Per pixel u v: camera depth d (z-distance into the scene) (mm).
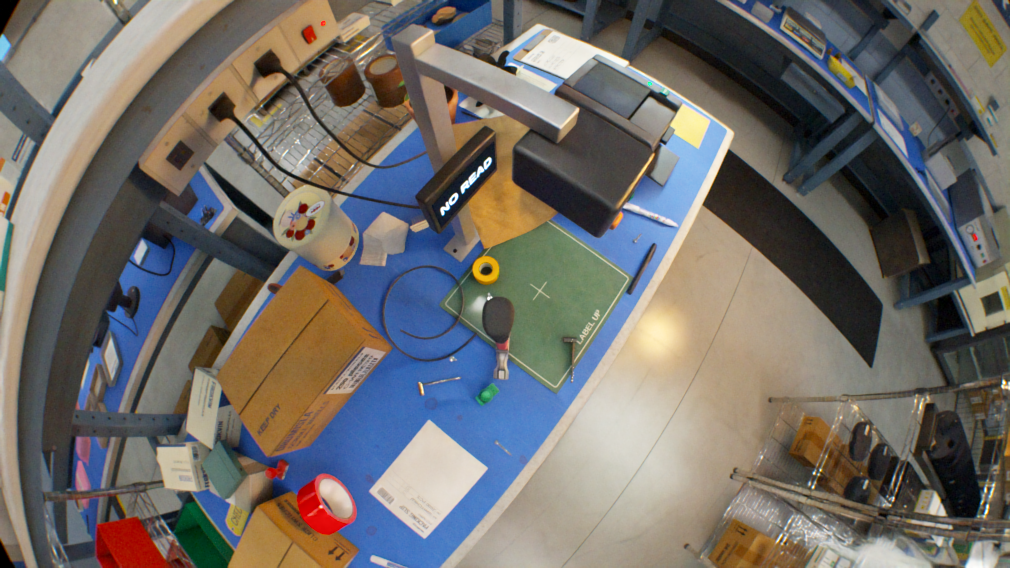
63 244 89
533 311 677
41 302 74
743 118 1982
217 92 295
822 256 1684
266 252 962
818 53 1027
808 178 1717
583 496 1344
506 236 715
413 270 700
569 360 652
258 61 321
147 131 130
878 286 1651
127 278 653
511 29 884
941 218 868
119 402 541
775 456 1366
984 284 705
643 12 1540
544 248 714
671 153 755
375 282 691
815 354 1518
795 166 1663
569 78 651
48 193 59
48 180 60
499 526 1301
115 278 286
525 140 253
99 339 580
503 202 736
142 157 247
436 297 685
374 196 748
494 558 1254
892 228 1514
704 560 1063
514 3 785
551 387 638
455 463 596
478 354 656
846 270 1664
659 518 1305
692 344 1537
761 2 1194
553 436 617
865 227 1788
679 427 1428
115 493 344
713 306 1591
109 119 87
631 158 251
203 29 123
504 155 774
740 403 1453
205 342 1187
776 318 1576
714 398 1463
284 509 487
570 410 631
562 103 241
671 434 1419
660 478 1362
